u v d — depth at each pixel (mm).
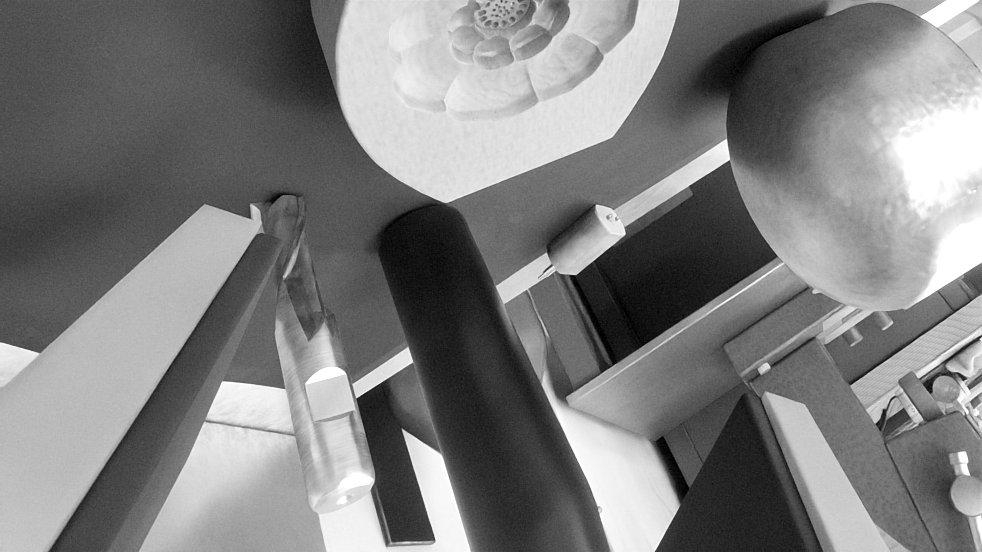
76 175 202
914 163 259
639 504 1062
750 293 998
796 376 1109
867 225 265
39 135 188
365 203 274
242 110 216
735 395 1406
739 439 63
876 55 280
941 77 276
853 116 266
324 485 190
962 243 270
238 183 235
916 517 992
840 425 1065
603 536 233
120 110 195
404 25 187
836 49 284
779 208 292
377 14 173
